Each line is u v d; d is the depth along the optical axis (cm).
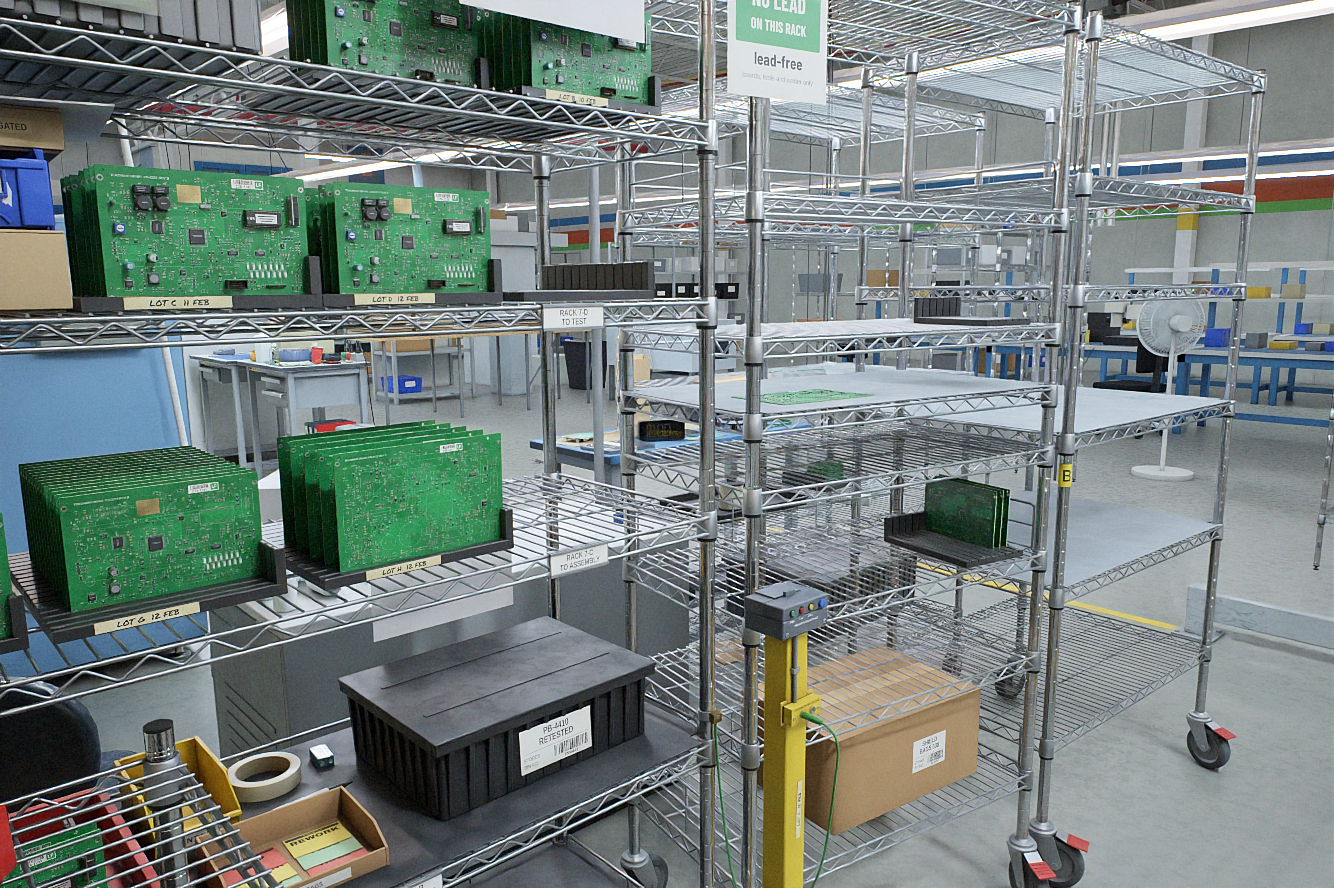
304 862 119.6
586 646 159.1
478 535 124.8
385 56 112.3
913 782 196.6
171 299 93.4
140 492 102.0
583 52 123.4
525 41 120.1
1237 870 224.8
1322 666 342.8
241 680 206.5
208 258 96.6
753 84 144.0
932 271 574.9
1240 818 246.4
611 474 302.8
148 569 103.6
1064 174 186.9
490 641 161.6
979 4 167.4
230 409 741.1
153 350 334.7
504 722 132.9
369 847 123.0
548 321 120.4
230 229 97.7
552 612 181.2
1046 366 194.2
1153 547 240.3
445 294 114.2
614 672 148.3
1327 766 272.4
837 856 179.3
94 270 93.7
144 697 324.6
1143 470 682.0
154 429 338.0
